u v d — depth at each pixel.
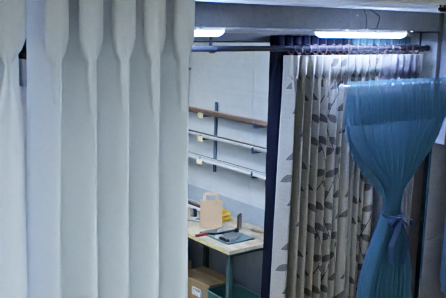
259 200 5.890
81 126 1.203
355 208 4.078
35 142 1.185
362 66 3.919
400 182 4.051
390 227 4.005
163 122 1.330
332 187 3.897
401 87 3.960
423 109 4.041
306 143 3.750
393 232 4.114
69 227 1.249
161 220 1.361
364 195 4.126
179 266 1.348
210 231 5.688
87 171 1.203
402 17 4.056
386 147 3.951
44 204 1.184
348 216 4.061
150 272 1.307
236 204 6.138
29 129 1.188
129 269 1.341
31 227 1.214
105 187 1.270
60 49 1.116
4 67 1.094
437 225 4.582
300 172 3.726
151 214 1.288
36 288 1.220
